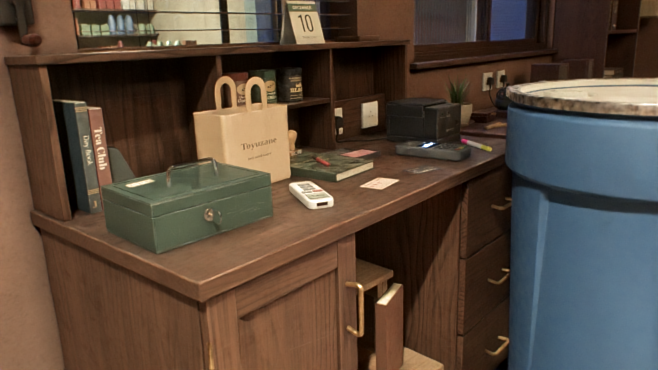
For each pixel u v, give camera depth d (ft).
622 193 3.382
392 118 5.657
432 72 7.606
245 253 2.847
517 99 4.000
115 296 3.228
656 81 4.740
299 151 5.229
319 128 5.470
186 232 2.983
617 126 3.315
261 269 2.808
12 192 3.675
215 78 4.239
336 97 6.034
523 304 4.292
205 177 3.307
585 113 3.481
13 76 3.503
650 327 3.611
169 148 4.503
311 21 5.155
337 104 5.804
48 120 3.312
